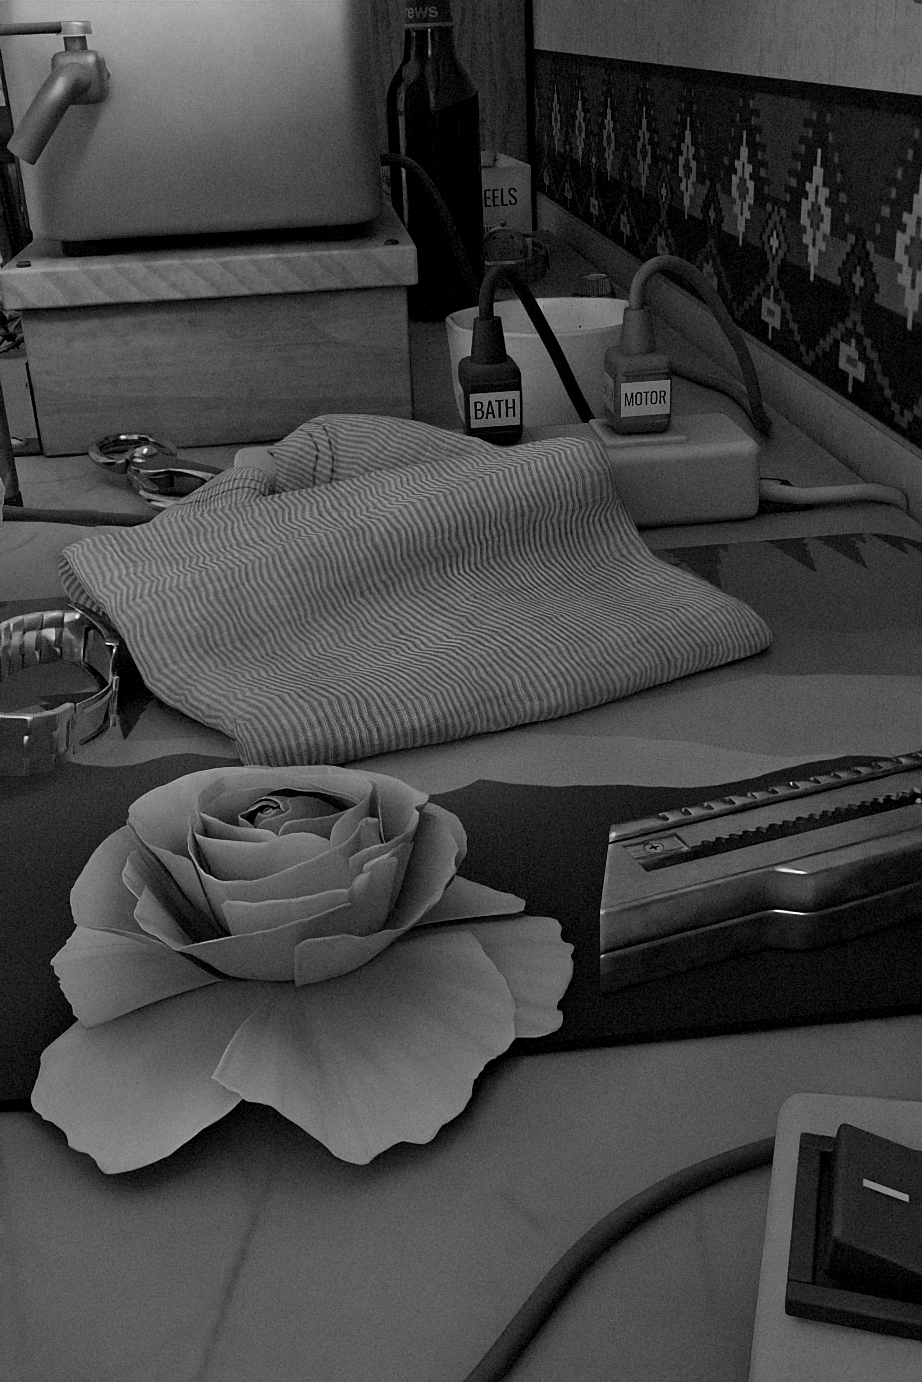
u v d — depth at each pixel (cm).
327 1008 27.8
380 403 70.5
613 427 57.4
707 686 42.6
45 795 38.4
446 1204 25.1
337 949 26.0
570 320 71.1
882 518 56.4
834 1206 18.2
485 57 135.9
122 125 64.8
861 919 30.7
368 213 67.8
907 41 54.6
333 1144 25.4
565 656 40.9
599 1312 22.9
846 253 62.4
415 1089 26.5
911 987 29.4
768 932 30.5
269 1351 22.5
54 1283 23.9
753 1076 27.6
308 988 28.5
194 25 63.5
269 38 64.0
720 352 82.8
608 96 106.3
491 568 46.2
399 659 41.3
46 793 38.5
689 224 87.1
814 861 30.0
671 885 29.5
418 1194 25.3
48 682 45.1
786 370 71.6
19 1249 24.6
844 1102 21.3
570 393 61.1
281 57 64.4
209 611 43.1
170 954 27.3
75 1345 22.8
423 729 38.9
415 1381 21.9
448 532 44.9
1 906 33.6
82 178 65.6
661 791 37.1
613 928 28.9
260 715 37.9
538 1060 28.3
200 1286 23.7
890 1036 28.5
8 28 60.3
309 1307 23.2
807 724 40.1
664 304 94.9
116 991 28.0
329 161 66.4
